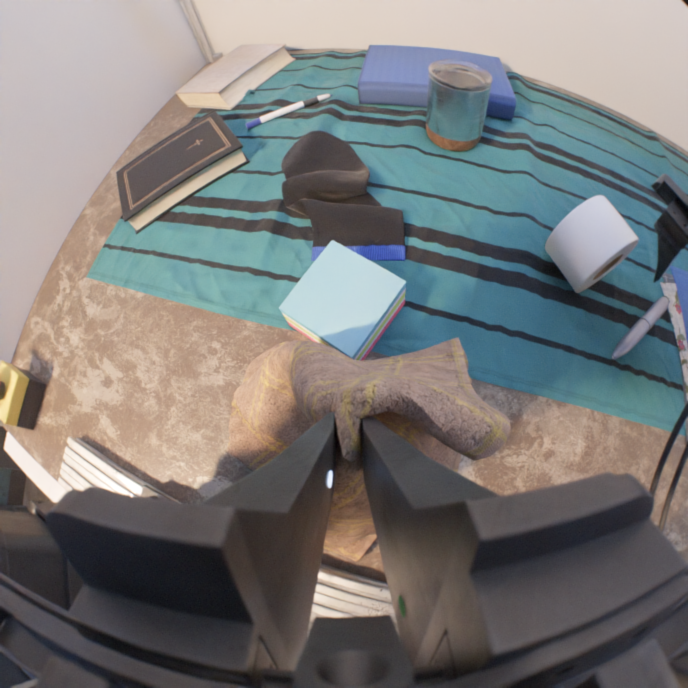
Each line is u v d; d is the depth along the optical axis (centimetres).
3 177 27.5
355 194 34.2
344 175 34.4
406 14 39.6
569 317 29.3
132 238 39.7
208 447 30.0
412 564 5.3
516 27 34.3
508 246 32.2
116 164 47.3
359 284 28.4
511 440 26.9
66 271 40.6
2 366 30.8
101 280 38.3
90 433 31.9
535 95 40.8
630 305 28.6
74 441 29.7
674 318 27.0
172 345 33.7
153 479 29.6
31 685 23.4
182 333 34.0
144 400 32.3
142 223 39.3
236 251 36.2
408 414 10.2
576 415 26.5
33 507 13.3
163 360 33.4
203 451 29.9
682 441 23.2
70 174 39.4
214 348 33.0
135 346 34.4
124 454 30.7
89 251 40.8
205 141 39.4
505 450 26.7
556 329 29.1
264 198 38.0
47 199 37.0
